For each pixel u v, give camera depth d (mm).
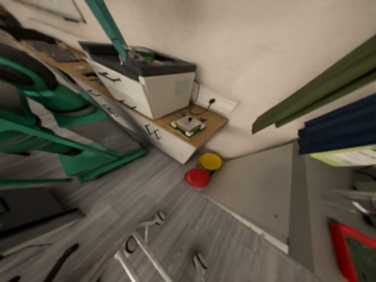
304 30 238
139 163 1035
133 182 905
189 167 1105
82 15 592
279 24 251
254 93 406
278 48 281
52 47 840
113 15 482
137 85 289
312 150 257
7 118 259
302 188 259
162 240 692
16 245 408
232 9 273
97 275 283
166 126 446
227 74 406
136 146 852
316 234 186
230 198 458
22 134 359
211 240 736
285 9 231
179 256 656
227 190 534
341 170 320
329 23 216
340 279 151
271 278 662
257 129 307
